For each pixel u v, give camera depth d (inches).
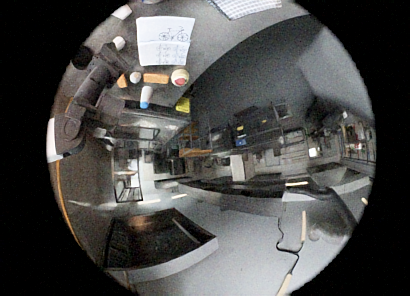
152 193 213.84
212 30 6.51
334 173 49.09
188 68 12.78
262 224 71.87
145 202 148.21
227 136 120.94
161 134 36.26
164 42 6.75
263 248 40.09
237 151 131.86
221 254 43.77
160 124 27.50
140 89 14.22
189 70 13.25
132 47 5.57
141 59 7.86
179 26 5.12
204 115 97.98
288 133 184.86
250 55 33.18
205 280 19.84
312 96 56.48
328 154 117.83
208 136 147.36
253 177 155.62
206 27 6.01
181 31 5.92
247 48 29.17
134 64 8.46
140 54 7.00
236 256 39.37
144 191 200.17
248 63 38.67
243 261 33.03
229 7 2.53
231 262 34.24
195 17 4.37
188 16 4.08
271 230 57.84
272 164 235.03
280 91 60.36
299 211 65.30
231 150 118.83
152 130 30.69
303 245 23.35
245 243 51.80
